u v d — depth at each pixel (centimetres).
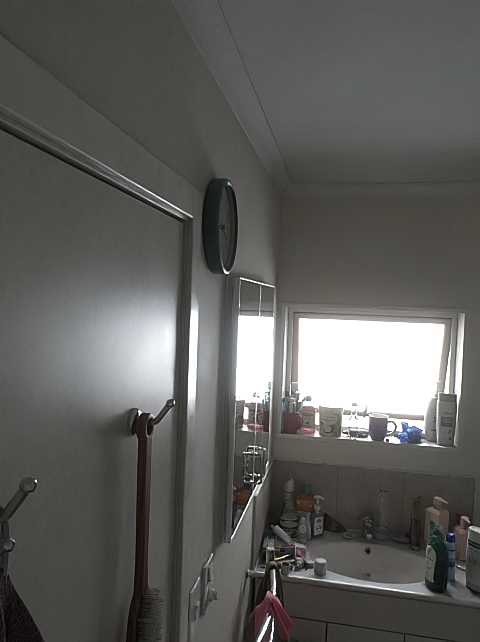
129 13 71.1
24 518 52.6
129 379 77.5
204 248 113.5
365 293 239.5
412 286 235.5
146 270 82.3
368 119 154.3
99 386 67.8
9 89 44.9
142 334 81.8
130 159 70.5
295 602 200.8
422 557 219.0
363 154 190.2
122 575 78.0
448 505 234.2
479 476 232.3
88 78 60.8
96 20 62.1
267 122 158.7
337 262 241.5
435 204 232.7
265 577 183.0
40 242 53.3
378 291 238.4
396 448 238.8
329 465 243.9
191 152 101.8
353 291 240.5
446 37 106.0
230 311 138.5
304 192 242.5
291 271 245.7
